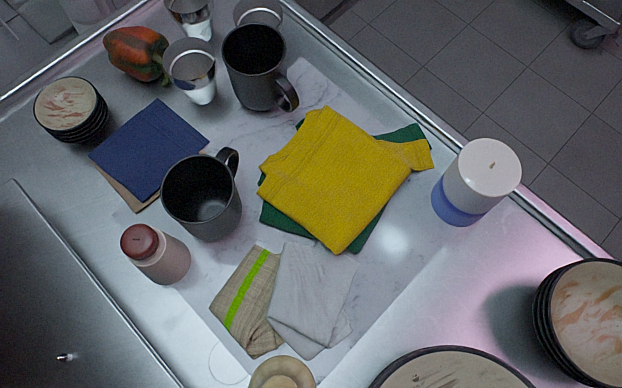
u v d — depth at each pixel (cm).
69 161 61.3
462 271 56.0
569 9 181.9
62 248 51.5
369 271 55.8
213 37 69.1
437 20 179.4
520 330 53.5
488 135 160.5
